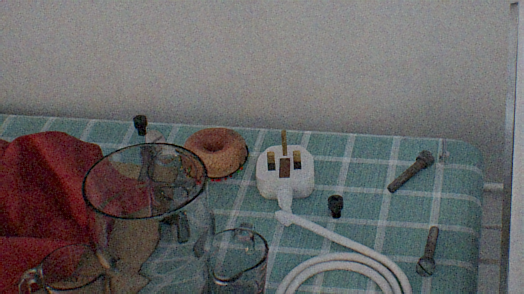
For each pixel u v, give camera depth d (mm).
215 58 1130
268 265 913
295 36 1101
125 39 1137
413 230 940
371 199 977
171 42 1129
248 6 1092
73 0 1123
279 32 1101
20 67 1177
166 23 1119
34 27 1148
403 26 1074
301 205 975
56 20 1139
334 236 923
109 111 1187
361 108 1131
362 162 1023
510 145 764
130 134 1080
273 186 971
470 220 949
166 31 1123
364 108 1130
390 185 980
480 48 1072
